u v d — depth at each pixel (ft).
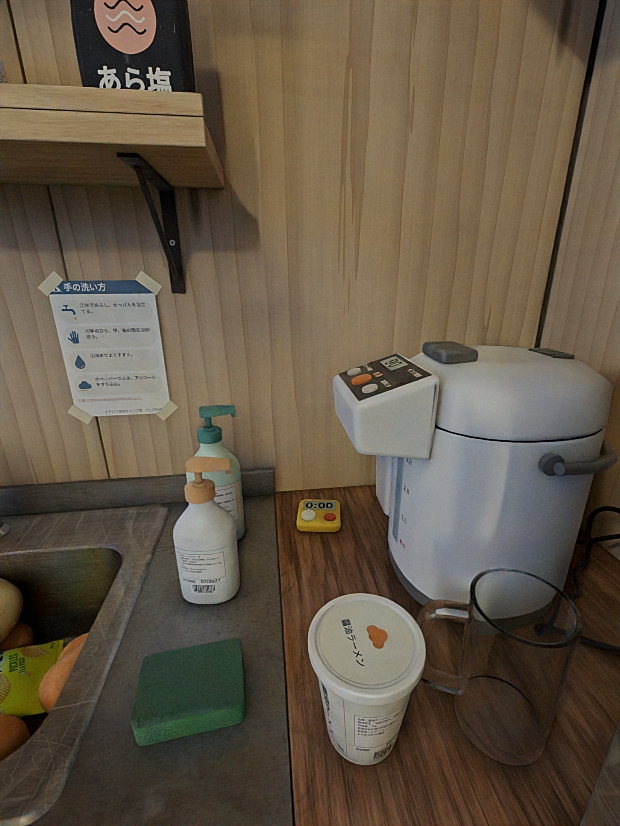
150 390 2.089
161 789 1.016
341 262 2.012
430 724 1.158
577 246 1.991
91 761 1.075
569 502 1.283
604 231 1.831
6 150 1.238
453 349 1.321
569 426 1.174
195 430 2.215
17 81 1.610
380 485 2.183
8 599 1.762
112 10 1.278
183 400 2.148
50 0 1.541
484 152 1.926
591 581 1.688
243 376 2.146
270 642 1.416
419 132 1.860
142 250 1.875
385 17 1.696
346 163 1.864
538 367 1.259
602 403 1.199
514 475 1.215
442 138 1.882
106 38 1.302
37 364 1.987
